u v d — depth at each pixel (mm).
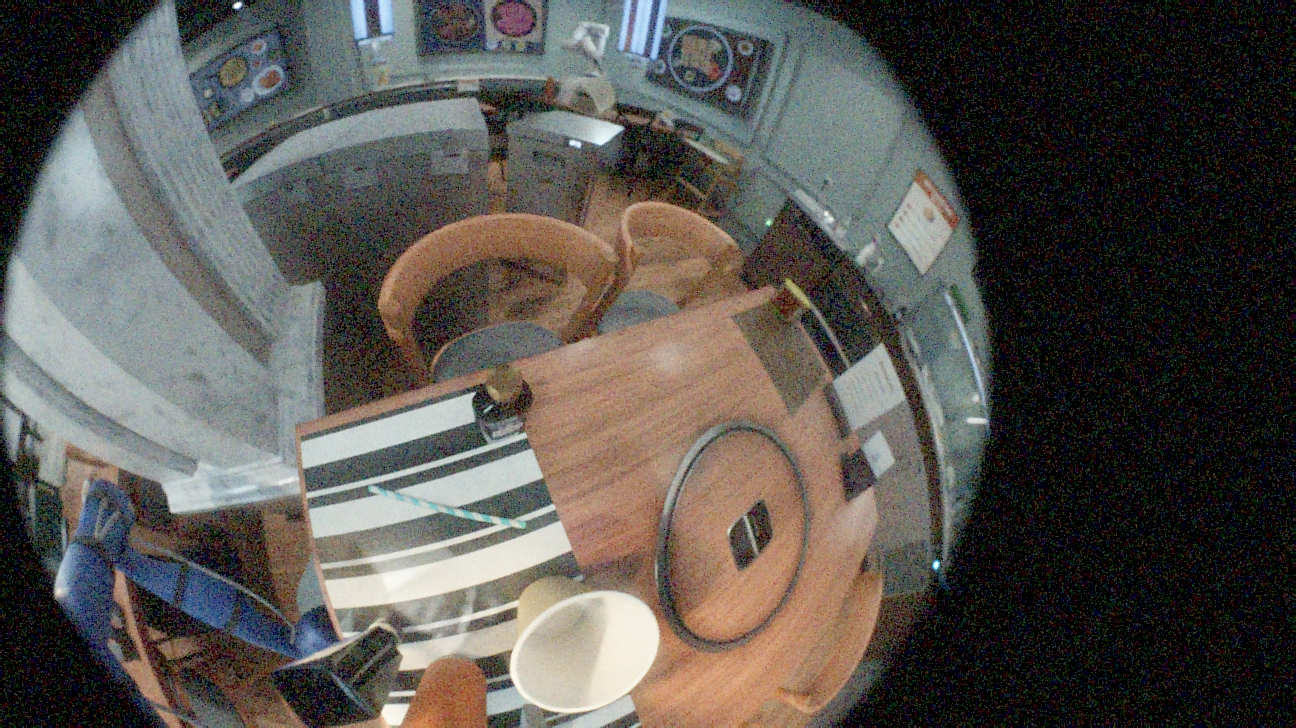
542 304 1448
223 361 290
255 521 844
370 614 236
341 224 734
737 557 283
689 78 1363
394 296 451
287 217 655
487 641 228
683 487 321
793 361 431
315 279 903
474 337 781
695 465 335
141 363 134
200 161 203
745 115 1160
